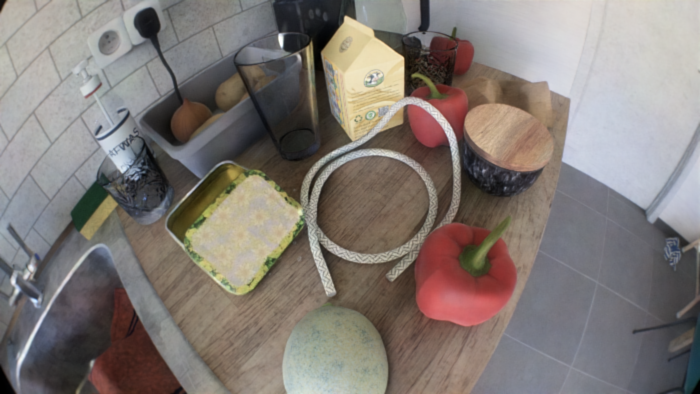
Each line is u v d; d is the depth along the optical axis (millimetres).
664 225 1016
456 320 193
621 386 610
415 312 235
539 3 973
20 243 196
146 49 367
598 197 1305
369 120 371
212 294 260
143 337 372
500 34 1236
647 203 1132
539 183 311
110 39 280
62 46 222
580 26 897
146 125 345
